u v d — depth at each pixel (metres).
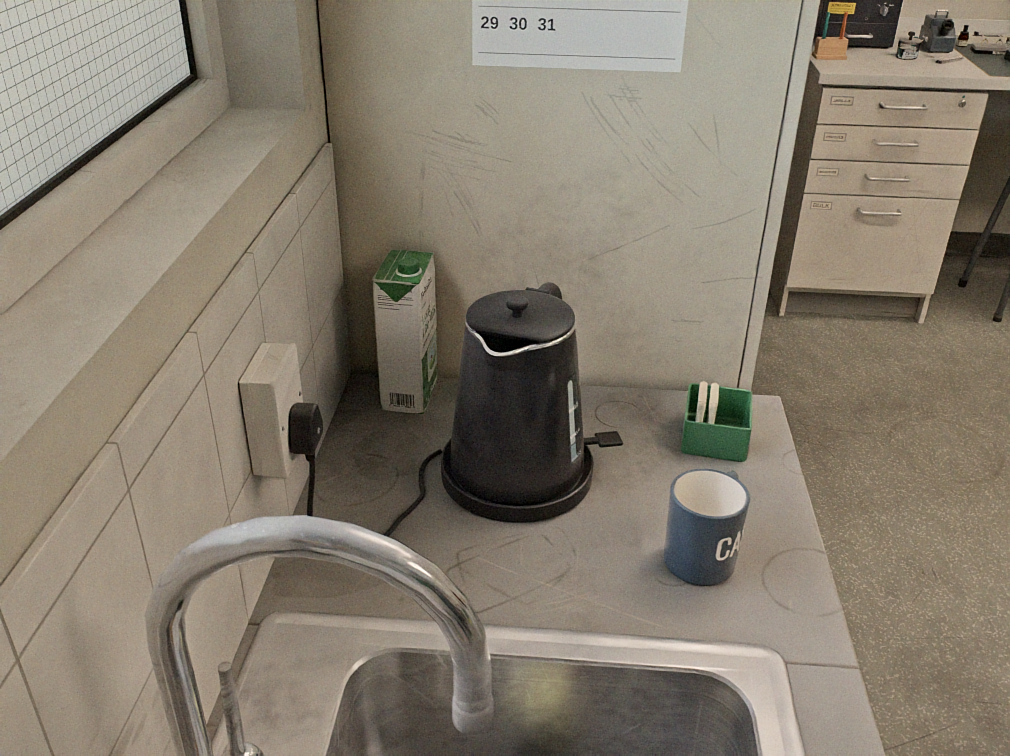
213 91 1.027
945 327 3.337
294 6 1.018
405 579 0.533
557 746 0.960
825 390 2.985
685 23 1.070
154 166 0.893
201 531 0.803
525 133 1.152
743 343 1.278
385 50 1.114
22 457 0.548
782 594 0.986
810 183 3.109
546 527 1.069
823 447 2.732
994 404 2.931
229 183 0.882
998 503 2.530
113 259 0.744
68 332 0.647
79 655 0.606
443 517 1.081
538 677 0.918
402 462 1.166
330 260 1.185
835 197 3.127
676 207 1.186
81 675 0.610
